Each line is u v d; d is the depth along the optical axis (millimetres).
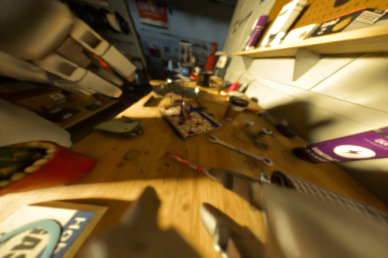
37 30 69
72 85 190
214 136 250
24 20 66
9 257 73
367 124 200
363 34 161
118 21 1602
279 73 453
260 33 566
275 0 527
